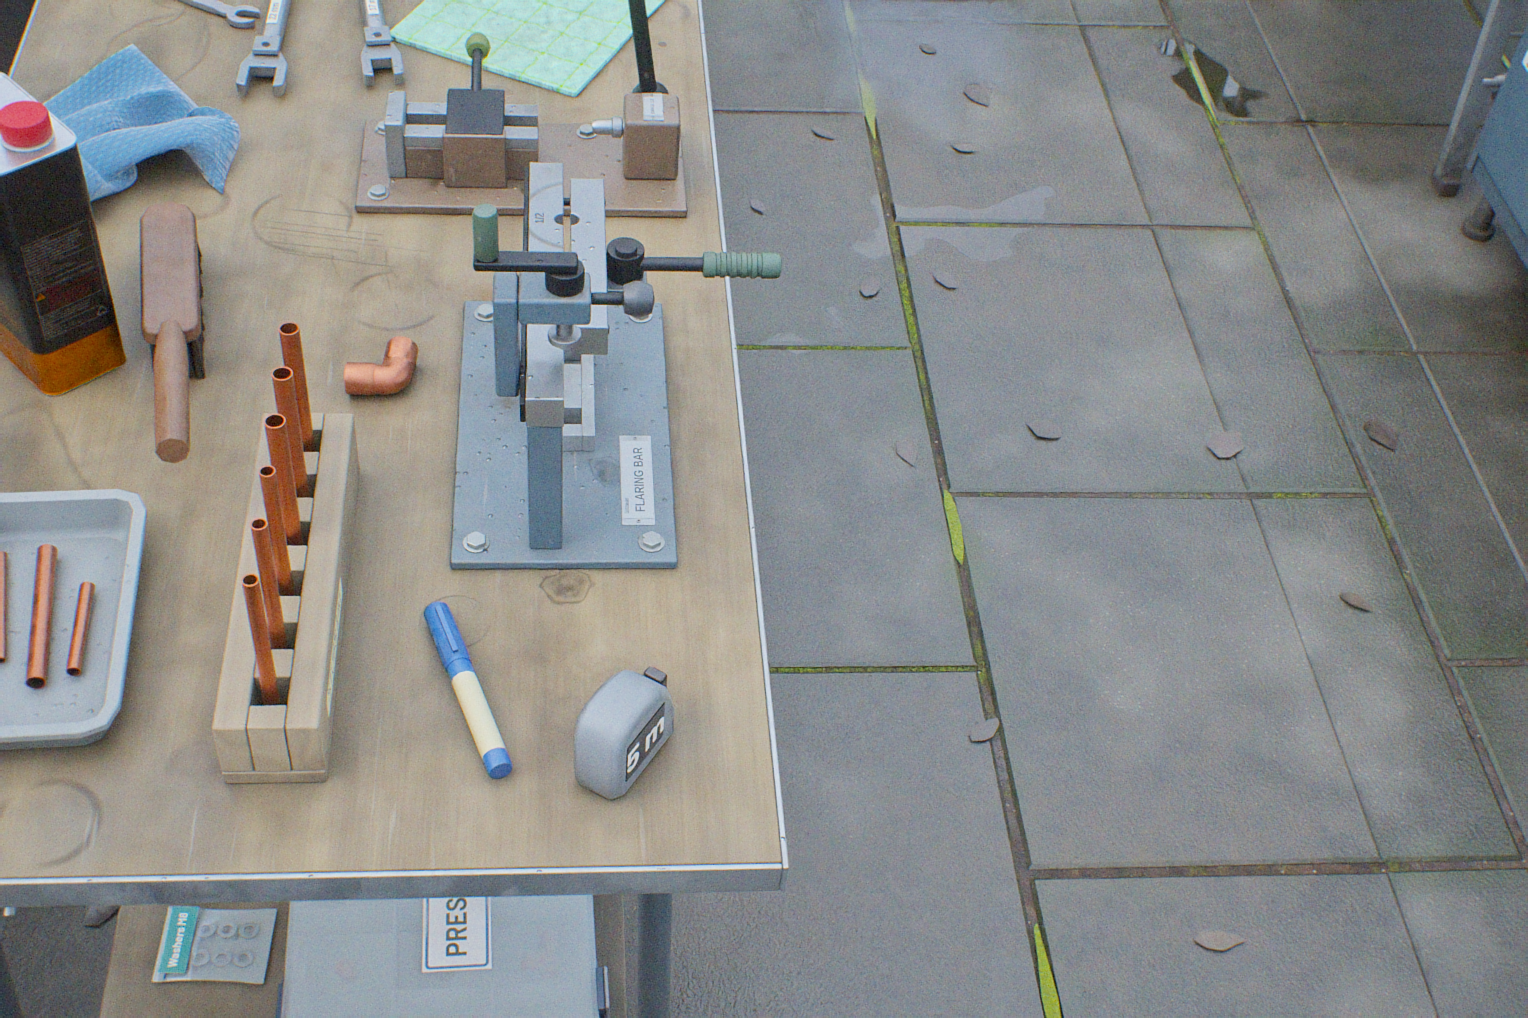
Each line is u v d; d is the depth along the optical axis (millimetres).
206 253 1433
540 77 1625
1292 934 2078
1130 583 2436
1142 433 2642
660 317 1406
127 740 1110
